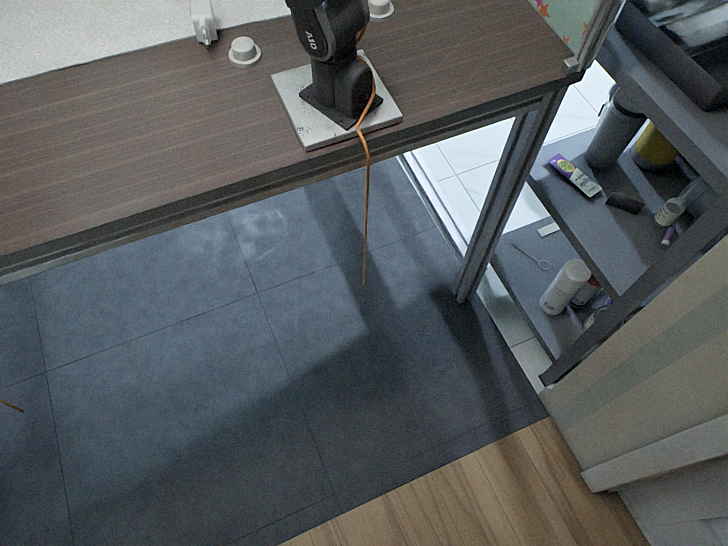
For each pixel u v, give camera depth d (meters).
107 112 0.811
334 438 1.444
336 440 1.442
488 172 1.874
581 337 1.253
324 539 1.331
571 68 0.849
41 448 1.425
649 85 0.848
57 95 0.826
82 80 0.841
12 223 0.717
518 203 1.813
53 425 1.453
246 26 0.906
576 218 1.162
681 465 1.011
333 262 1.698
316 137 0.776
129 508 1.359
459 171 1.874
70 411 1.470
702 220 0.825
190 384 1.509
